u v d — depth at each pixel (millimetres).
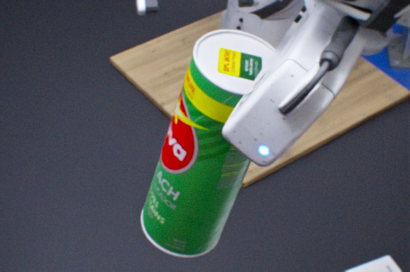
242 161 646
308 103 491
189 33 1437
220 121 610
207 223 686
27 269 1091
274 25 1240
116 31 1452
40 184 1196
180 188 663
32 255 1107
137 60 1380
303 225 1162
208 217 681
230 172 648
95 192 1189
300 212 1179
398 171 1243
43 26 1453
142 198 1185
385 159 1260
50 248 1116
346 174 1234
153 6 660
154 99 1316
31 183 1196
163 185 676
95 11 1490
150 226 708
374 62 2651
